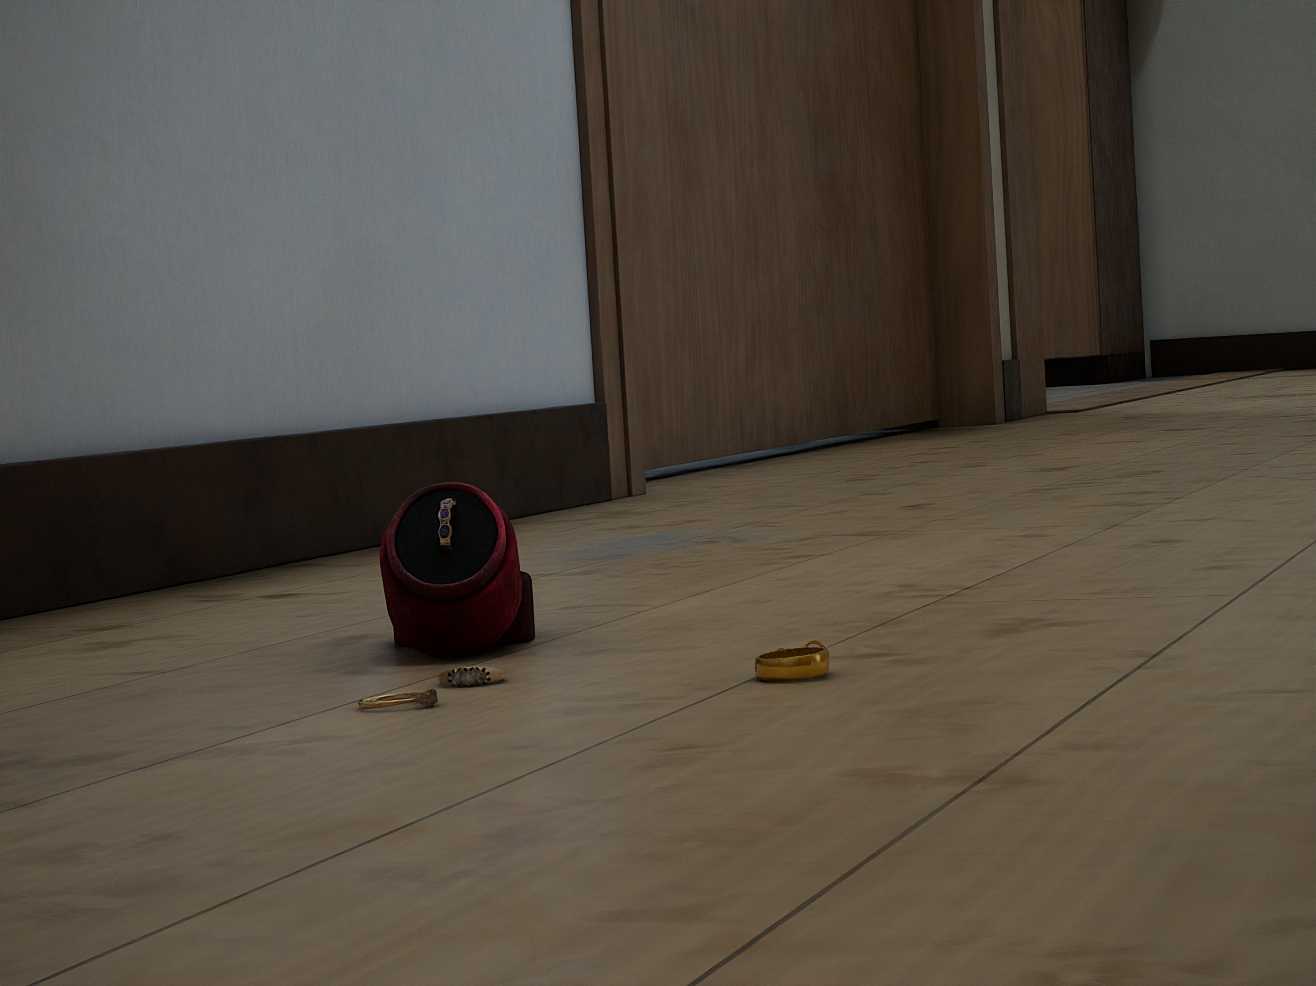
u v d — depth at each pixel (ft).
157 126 4.324
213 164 4.487
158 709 2.672
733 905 1.566
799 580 3.691
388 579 2.972
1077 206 14.739
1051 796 1.866
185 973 1.473
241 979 1.450
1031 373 10.071
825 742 2.182
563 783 2.053
